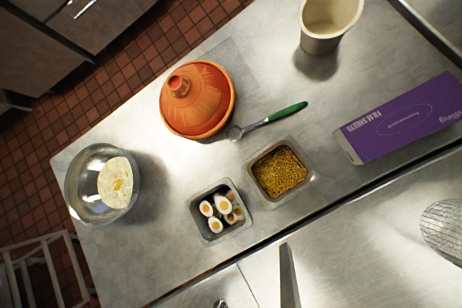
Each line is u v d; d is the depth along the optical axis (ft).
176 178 2.243
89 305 5.827
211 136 2.181
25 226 6.735
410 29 1.792
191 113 1.865
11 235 6.831
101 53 6.654
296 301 1.051
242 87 2.143
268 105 2.051
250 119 2.086
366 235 1.722
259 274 1.917
